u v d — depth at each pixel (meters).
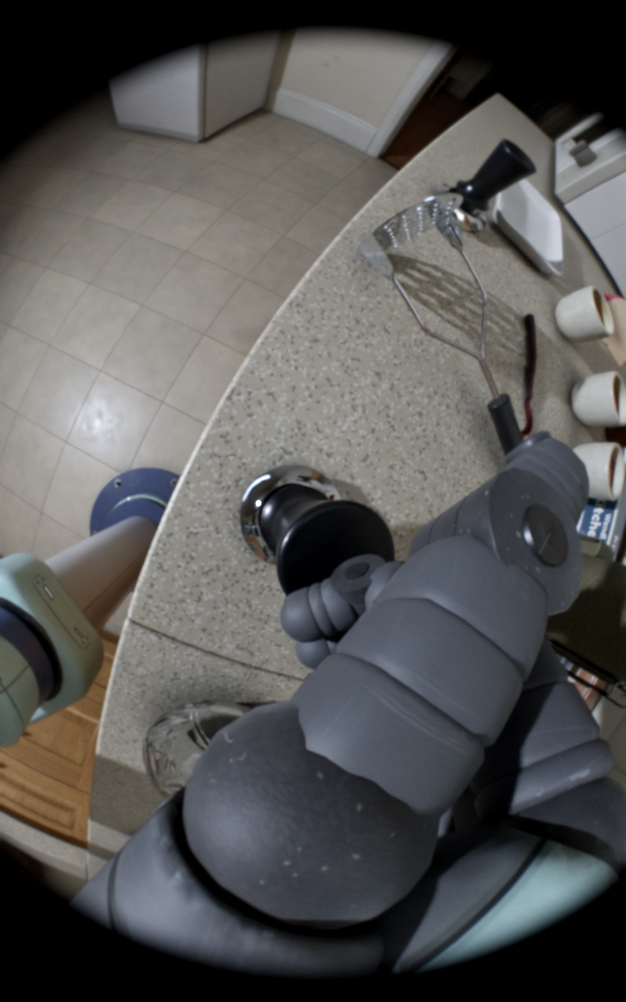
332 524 0.085
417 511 0.201
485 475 0.217
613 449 0.212
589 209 0.196
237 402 0.158
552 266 0.213
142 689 0.159
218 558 0.166
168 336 0.882
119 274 0.770
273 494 0.157
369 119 0.709
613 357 0.287
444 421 0.199
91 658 0.278
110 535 0.570
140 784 0.163
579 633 0.132
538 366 0.227
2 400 0.689
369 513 0.088
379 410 0.184
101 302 0.771
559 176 0.202
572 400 0.244
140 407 0.892
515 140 0.199
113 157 0.576
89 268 0.718
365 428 0.182
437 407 0.196
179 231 0.804
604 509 0.246
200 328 0.912
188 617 0.164
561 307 0.213
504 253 0.203
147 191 0.705
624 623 0.103
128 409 0.879
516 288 0.211
